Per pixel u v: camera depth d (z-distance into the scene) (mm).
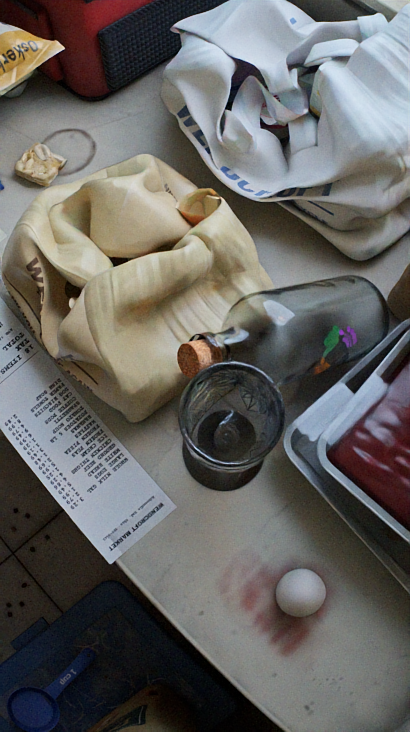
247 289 557
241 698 1155
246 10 551
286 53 601
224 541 550
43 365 601
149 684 895
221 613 530
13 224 651
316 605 488
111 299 486
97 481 566
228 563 544
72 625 926
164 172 621
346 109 513
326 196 563
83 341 489
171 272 492
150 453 575
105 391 523
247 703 1083
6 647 1323
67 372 550
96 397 592
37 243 519
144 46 654
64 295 565
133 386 513
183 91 579
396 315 608
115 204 529
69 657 907
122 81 680
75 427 582
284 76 568
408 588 483
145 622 930
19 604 1354
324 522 555
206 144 611
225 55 558
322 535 551
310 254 637
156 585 538
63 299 565
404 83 514
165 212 547
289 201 651
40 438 579
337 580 538
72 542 1408
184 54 556
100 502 561
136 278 488
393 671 508
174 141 682
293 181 590
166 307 540
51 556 1397
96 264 529
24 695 874
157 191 587
